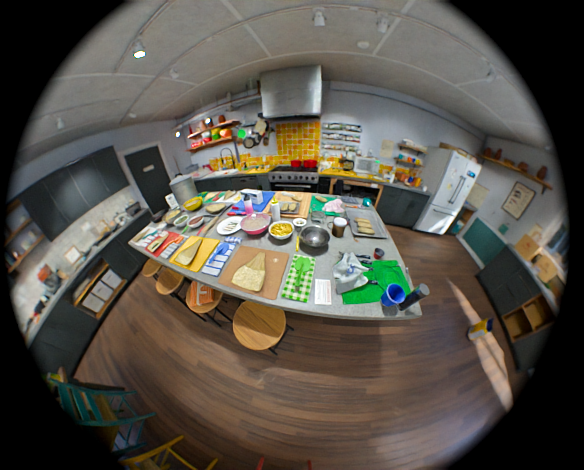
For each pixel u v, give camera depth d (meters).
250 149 2.510
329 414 0.469
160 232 0.891
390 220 2.148
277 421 0.451
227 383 0.680
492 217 0.816
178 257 0.637
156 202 2.184
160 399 0.380
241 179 2.358
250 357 0.889
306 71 1.007
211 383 0.654
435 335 0.710
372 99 1.338
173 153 2.290
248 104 1.841
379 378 0.616
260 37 0.436
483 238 1.036
